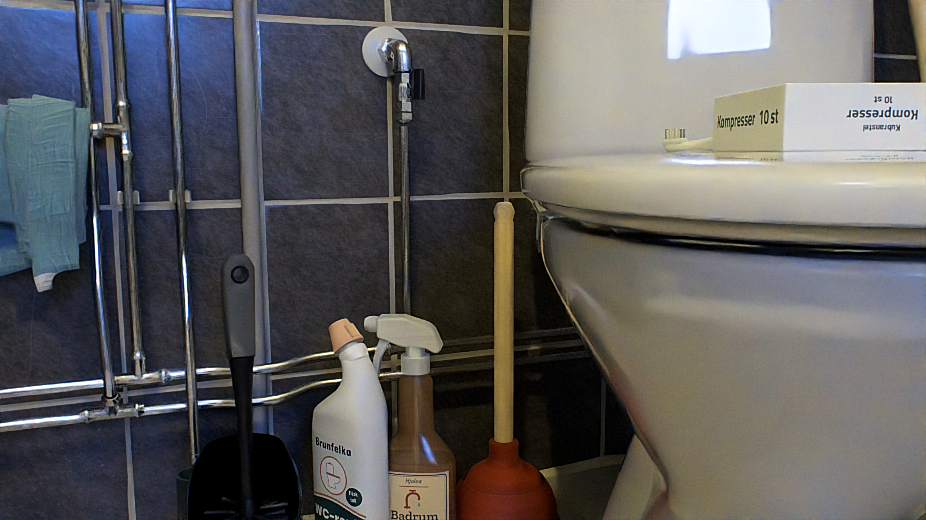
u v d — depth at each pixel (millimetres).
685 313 380
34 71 777
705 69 748
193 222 853
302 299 909
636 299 406
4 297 790
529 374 1041
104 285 792
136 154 822
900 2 1224
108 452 846
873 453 393
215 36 838
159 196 836
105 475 848
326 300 921
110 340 790
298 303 908
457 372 961
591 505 980
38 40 775
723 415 413
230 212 867
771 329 353
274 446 793
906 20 1234
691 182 349
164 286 849
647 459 683
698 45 747
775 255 353
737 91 749
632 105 756
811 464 411
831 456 401
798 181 321
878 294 330
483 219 988
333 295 924
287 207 890
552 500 904
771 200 326
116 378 805
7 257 754
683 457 480
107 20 797
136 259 802
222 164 857
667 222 377
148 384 823
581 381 1075
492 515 868
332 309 925
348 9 890
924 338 330
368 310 943
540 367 1047
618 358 464
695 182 347
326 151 900
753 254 358
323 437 821
